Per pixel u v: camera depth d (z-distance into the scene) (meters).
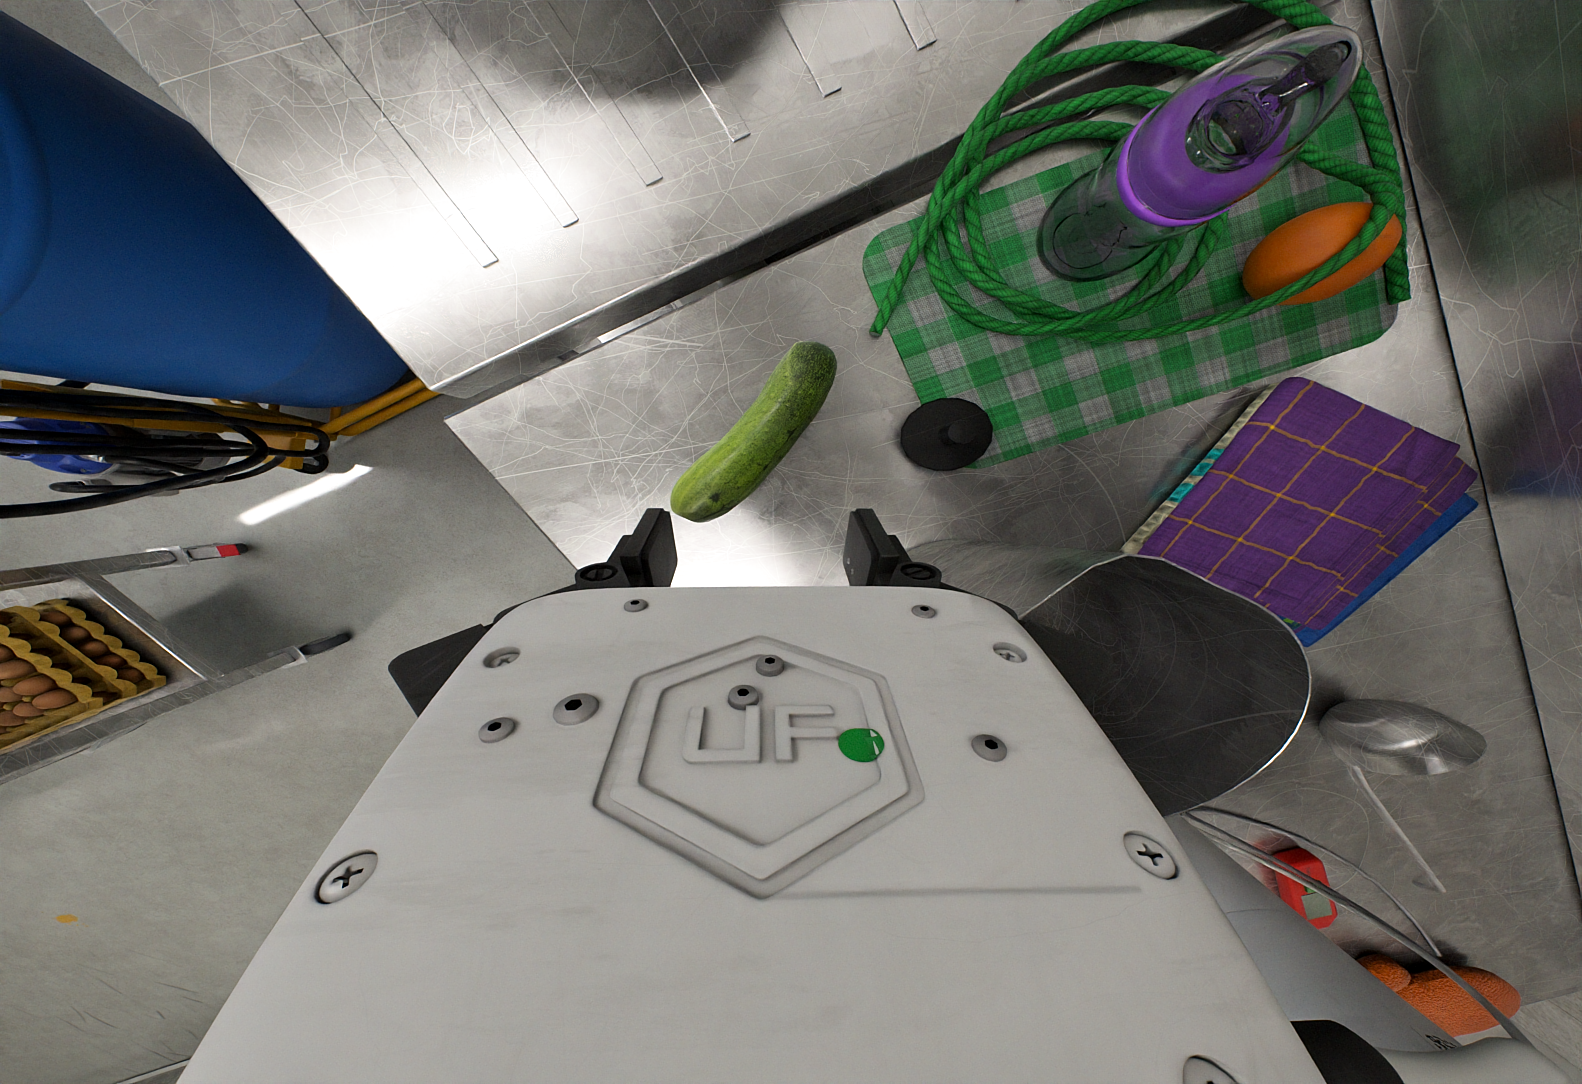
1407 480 0.325
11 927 1.602
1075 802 0.054
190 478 0.666
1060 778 0.056
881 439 0.328
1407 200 0.291
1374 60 0.269
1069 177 0.282
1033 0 0.258
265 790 1.453
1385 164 0.278
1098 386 0.319
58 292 0.516
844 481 0.336
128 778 1.429
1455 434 0.335
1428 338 0.315
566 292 0.296
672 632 0.079
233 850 1.522
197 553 1.118
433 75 0.263
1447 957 0.505
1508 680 0.399
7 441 0.678
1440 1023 0.490
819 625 0.081
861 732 0.061
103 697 0.921
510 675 0.070
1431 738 0.336
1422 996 0.483
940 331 0.307
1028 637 0.082
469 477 1.178
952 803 0.052
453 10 0.255
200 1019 1.762
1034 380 0.317
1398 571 0.361
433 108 0.267
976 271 0.287
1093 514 0.347
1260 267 0.277
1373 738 0.354
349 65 0.261
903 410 0.322
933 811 0.051
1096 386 0.319
